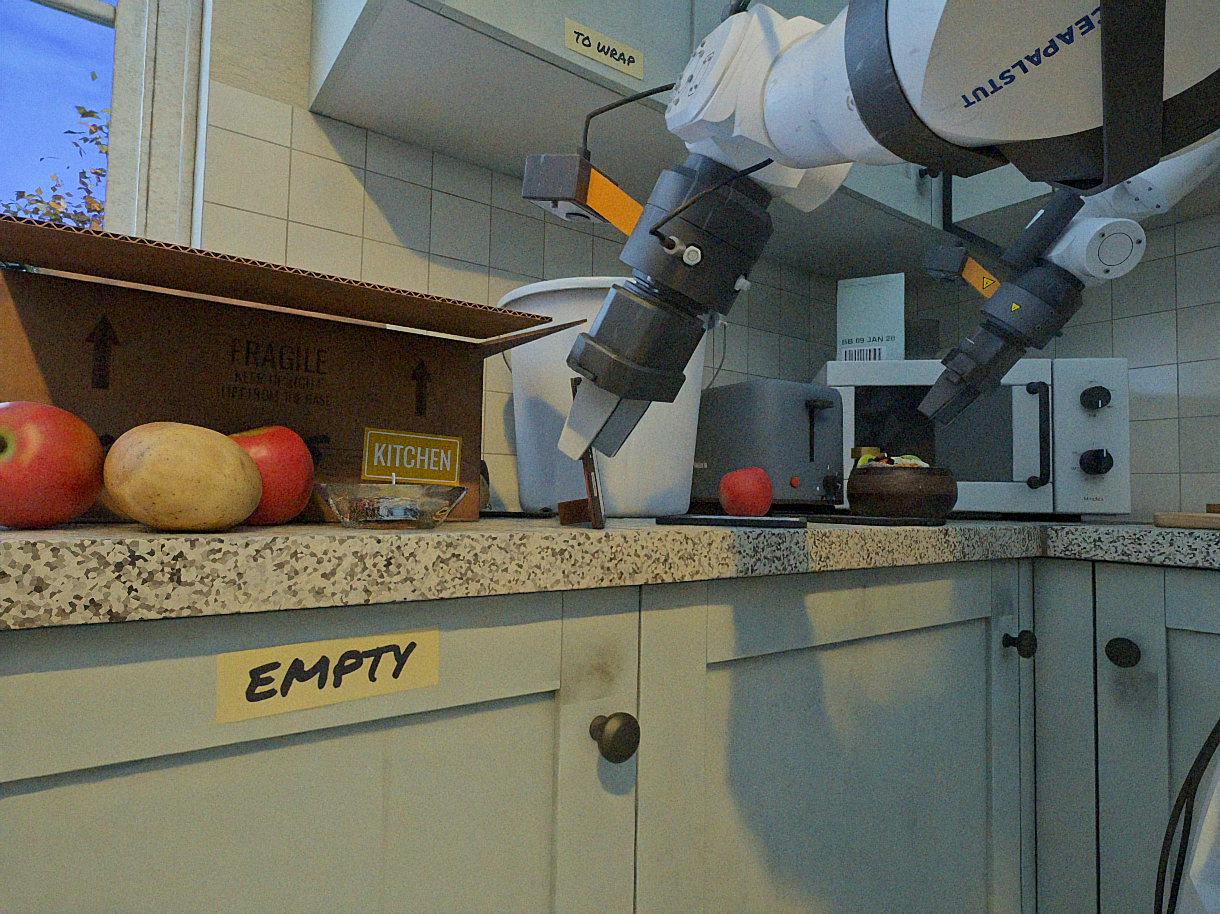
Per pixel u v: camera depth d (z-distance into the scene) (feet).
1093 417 3.566
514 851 1.523
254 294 1.565
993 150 0.945
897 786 2.374
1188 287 4.120
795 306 5.102
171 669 1.141
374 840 1.349
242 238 2.976
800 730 2.089
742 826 1.935
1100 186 0.787
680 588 1.792
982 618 2.745
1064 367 3.601
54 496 1.197
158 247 1.222
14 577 0.980
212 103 2.925
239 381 1.638
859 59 0.854
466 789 1.462
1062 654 2.844
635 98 1.727
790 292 5.073
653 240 1.507
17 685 1.029
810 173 1.496
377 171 3.325
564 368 2.693
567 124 3.224
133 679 1.111
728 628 1.890
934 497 2.888
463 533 1.402
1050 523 3.312
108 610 1.041
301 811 1.274
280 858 1.251
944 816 2.541
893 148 0.908
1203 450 4.028
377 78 2.897
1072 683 2.810
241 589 1.146
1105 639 2.725
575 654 1.599
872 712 2.303
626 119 3.170
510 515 2.426
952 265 2.904
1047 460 3.456
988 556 2.601
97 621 1.033
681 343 1.652
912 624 2.410
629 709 1.685
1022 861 2.825
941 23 0.724
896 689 2.387
